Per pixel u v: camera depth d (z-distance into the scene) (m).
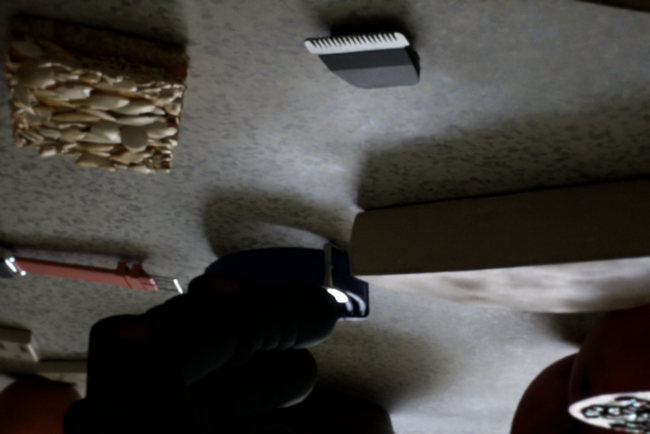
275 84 0.481
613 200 0.520
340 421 0.916
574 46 0.428
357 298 0.646
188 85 0.490
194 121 0.520
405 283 0.581
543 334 0.738
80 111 0.483
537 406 0.725
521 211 0.542
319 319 0.243
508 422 0.957
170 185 0.590
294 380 0.253
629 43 0.422
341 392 0.931
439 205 0.566
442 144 0.513
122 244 0.677
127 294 0.762
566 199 0.532
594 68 0.440
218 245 0.660
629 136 0.486
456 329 0.749
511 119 0.484
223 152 0.546
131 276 0.689
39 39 0.450
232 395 0.249
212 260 0.684
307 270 0.628
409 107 0.485
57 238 0.680
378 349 0.810
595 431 0.701
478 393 0.886
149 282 0.696
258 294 0.239
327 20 0.431
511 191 0.549
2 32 0.468
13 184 0.613
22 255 0.715
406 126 0.501
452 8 0.415
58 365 0.938
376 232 0.580
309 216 0.605
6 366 0.982
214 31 0.448
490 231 0.548
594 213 0.523
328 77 0.470
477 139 0.504
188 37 0.454
